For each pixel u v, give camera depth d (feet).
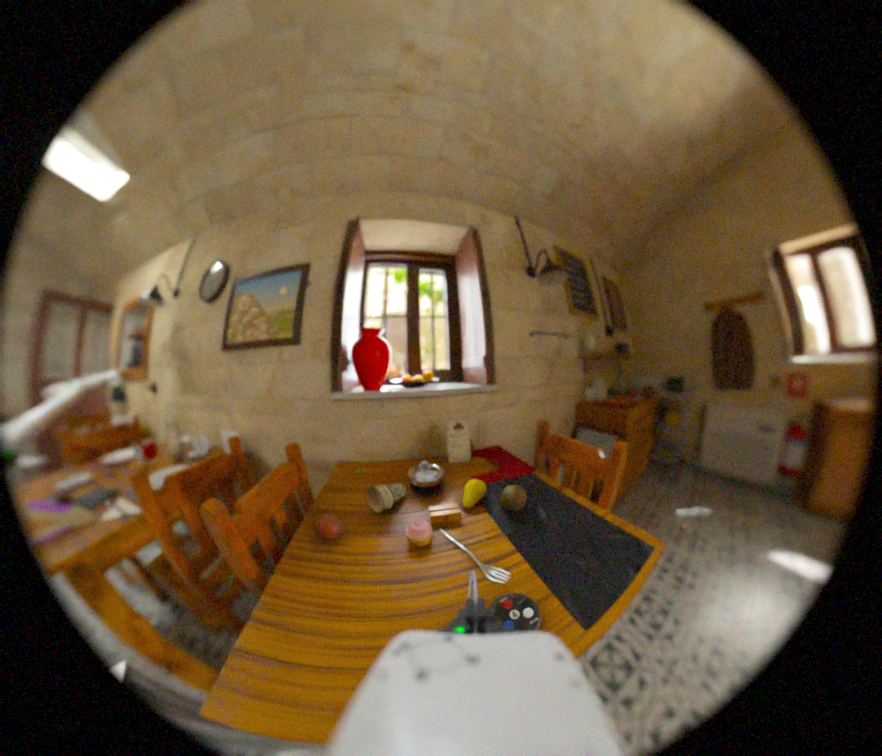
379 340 2.578
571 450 1.581
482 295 2.734
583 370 3.516
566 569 0.498
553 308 3.333
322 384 2.303
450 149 1.956
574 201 2.705
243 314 1.909
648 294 3.563
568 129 1.131
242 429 1.883
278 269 2.049
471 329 3.241
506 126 1.419
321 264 2.322
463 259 3.374
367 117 1.158
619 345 3.663
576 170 1.950
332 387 2.390
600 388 3.180
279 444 2.066
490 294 2.964
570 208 2.907
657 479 2.316
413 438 2.571
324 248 2.327
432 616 0.374
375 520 1.168
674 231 1.786
